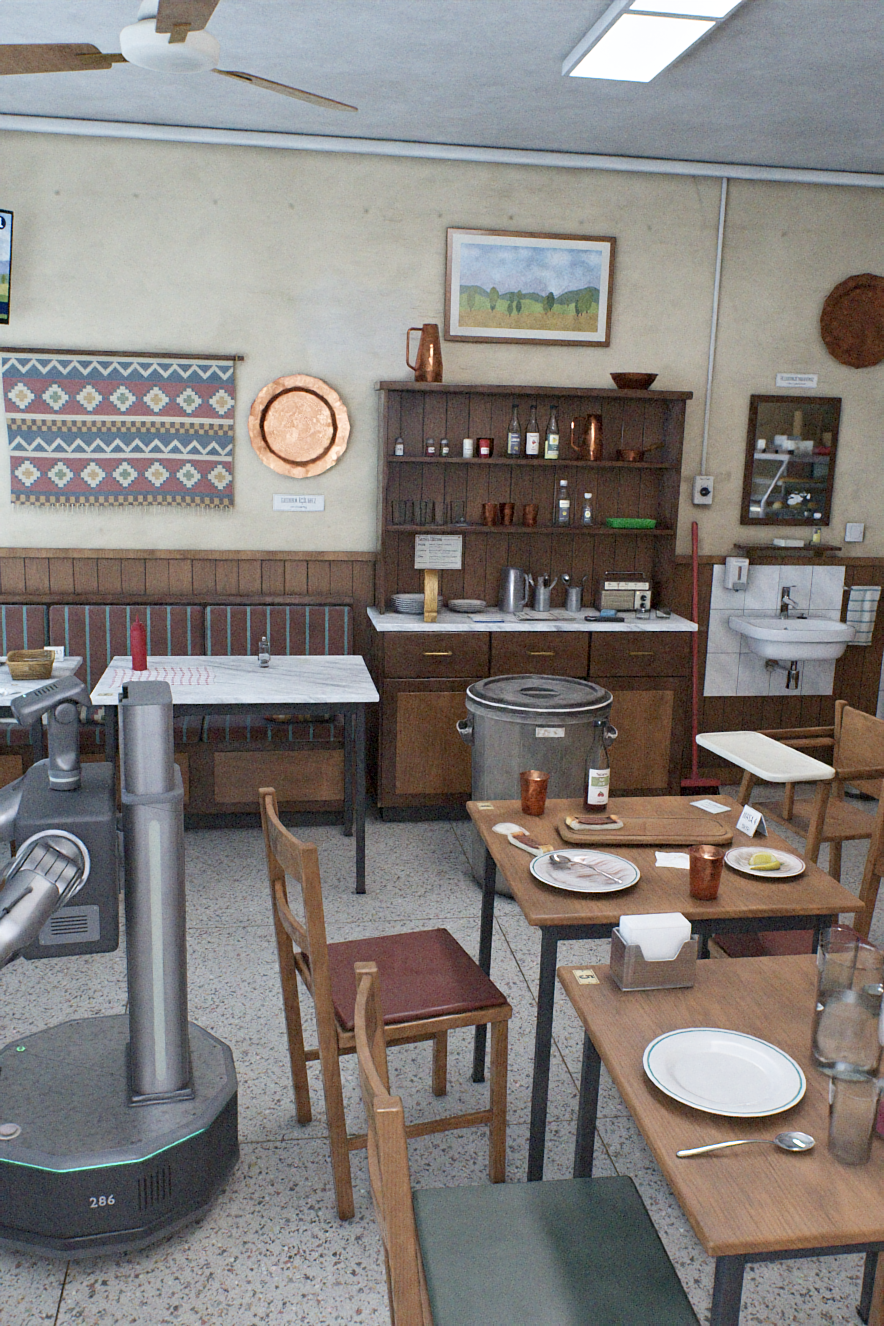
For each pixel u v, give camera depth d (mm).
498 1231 1752
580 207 4872
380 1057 1767
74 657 4428
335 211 4722
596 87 3860
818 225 5047
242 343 4776
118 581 4905
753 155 4731
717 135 4433
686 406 5129
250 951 3665
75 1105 2383
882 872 2843
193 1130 2325
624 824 2642
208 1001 3341
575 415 5035
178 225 4640
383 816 4894
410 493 4995
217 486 4869
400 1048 3118
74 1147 2245
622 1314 1594
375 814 4991
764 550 5334
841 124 4228
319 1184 2551
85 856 2171
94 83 3980
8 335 4629
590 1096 1977
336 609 5003
